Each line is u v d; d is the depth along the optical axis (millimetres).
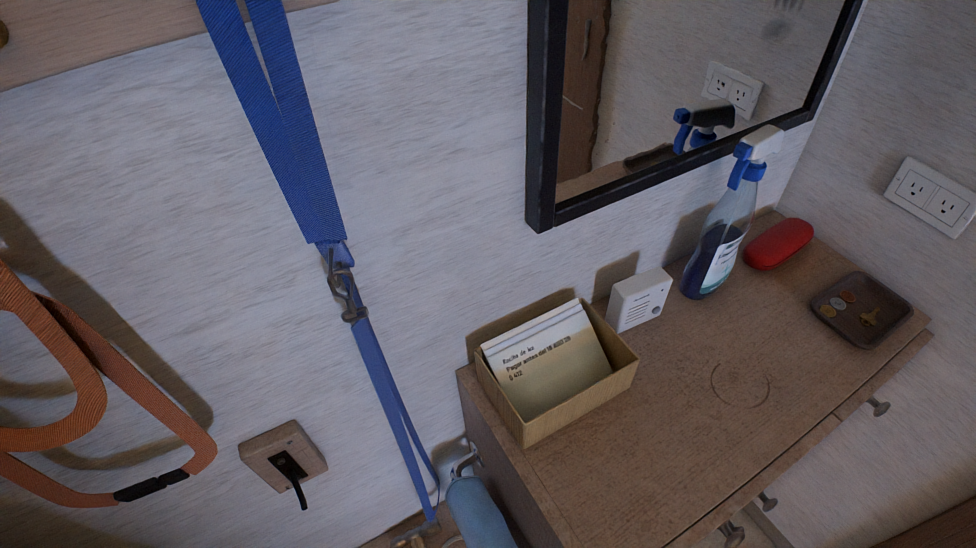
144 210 313
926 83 567
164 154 298
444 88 372
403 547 898
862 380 605
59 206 282
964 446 681
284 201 364
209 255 360
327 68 317
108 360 321
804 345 651
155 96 274
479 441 706
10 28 205
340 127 349
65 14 214
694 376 626
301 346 474
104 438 418
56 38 218
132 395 351
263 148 305
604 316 704
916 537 797
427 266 492
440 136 399
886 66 604
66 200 283
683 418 585
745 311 699
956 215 588
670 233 713
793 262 765
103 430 412
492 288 573
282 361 474
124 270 332
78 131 263
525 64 394
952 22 511
